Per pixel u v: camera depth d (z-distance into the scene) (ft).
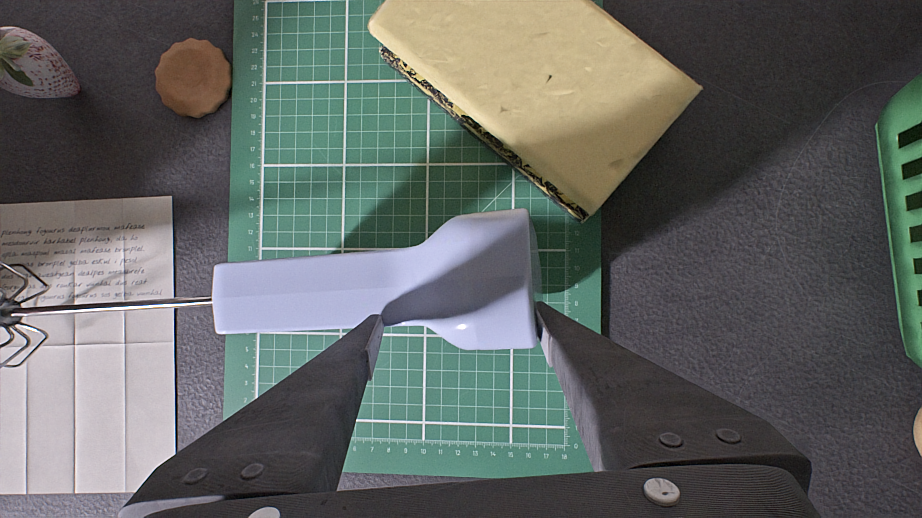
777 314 0.900
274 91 0.979
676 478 0.285
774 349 0.898
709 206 0.916
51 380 1.003
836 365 0.889
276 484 0.331
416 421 0.935
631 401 0.394
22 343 1.010
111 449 0.988
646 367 0.448
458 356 0.933
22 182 1.025
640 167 0.928
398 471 0.935
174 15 1.012
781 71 0.914
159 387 0.985
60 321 1.006
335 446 0.400
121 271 0.999
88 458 0.991
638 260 0.922
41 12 1.035
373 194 0.957
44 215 1.016
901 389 0.880
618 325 0.921
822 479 0.885
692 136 0.922
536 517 0.265
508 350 0.926
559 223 0.927
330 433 0.395
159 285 0.992
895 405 0.879
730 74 0.921
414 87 0.957
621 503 0.270
